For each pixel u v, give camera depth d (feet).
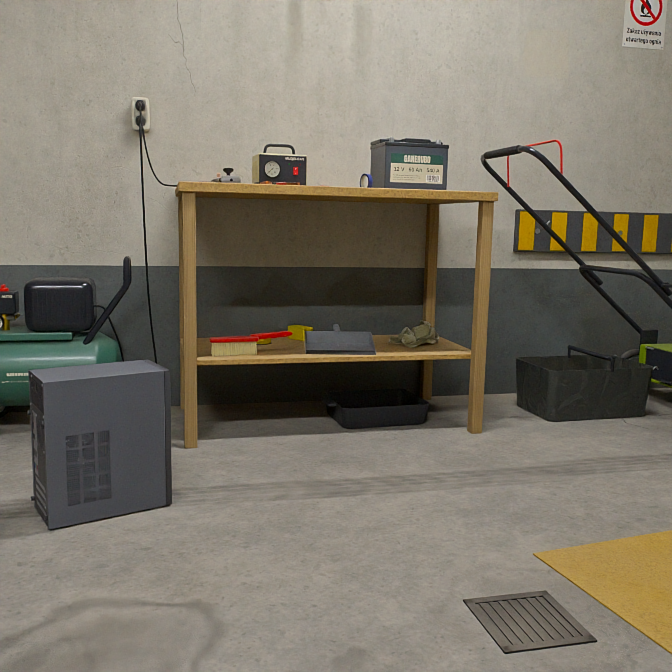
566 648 4.137
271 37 8.889
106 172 8.678
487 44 9.548
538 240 10.082
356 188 7.561
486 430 8.510
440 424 8.722
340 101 9.207
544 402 8.987
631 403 9.183
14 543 5.307
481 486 6.678
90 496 5.658
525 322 10.298
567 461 7.447
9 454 7.280
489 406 9.645
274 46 8.914
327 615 4.429
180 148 8.836
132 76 8.584
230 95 8.879
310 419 8.816
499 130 9.769
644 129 10.280
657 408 9.738
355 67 9.186
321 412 9.152
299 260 9.395
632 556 5.289
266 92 8.975
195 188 7.178
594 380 8.957
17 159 8.427
